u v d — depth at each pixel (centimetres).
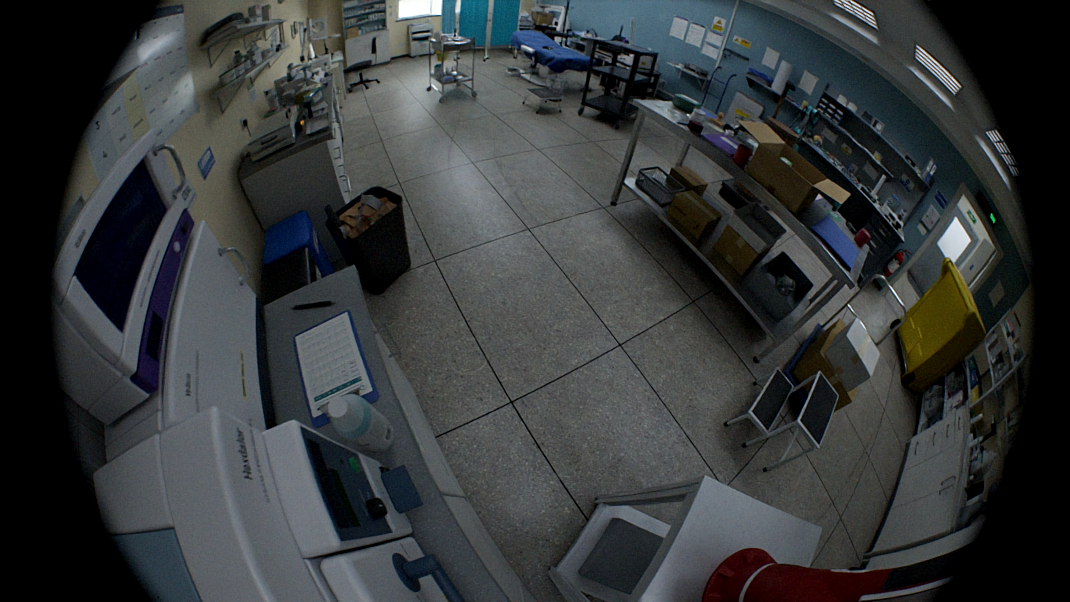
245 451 17.7
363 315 65.8
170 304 24.8
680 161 243.8
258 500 15.8
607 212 239.8
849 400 118.8
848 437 146.5
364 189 230.4
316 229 159.0
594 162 284.0
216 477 12.7
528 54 383.1
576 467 134.6
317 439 27.6
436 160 261.0
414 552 35.0
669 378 165.4
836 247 108.8
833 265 108.8
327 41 406.3
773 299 164.4
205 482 11.9
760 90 306.6
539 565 106.2
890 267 227.1
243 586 8.1
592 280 198.2
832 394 116.4
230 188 94.1
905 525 66.6
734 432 149.1
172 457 11.4
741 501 52.3
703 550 46.2
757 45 264.4
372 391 56.3
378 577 20.9
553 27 532.9
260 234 129.9
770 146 130.8
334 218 136.0
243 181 105.4
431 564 27.9
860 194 210.2
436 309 173.9
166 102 29.0
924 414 142.6
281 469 21.3
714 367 172.0
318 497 21.2
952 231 198.4
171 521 7.7
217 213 80.4
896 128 153.0
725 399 160.5
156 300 19.8
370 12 405.1
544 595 97.4
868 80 153.5
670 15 343.3
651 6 357.1
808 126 269.4
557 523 118.6
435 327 167.5
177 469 11.1
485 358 161.1
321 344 59.8
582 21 497.9
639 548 93.8
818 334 176.0
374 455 49.6
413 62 508.4
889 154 179.5
